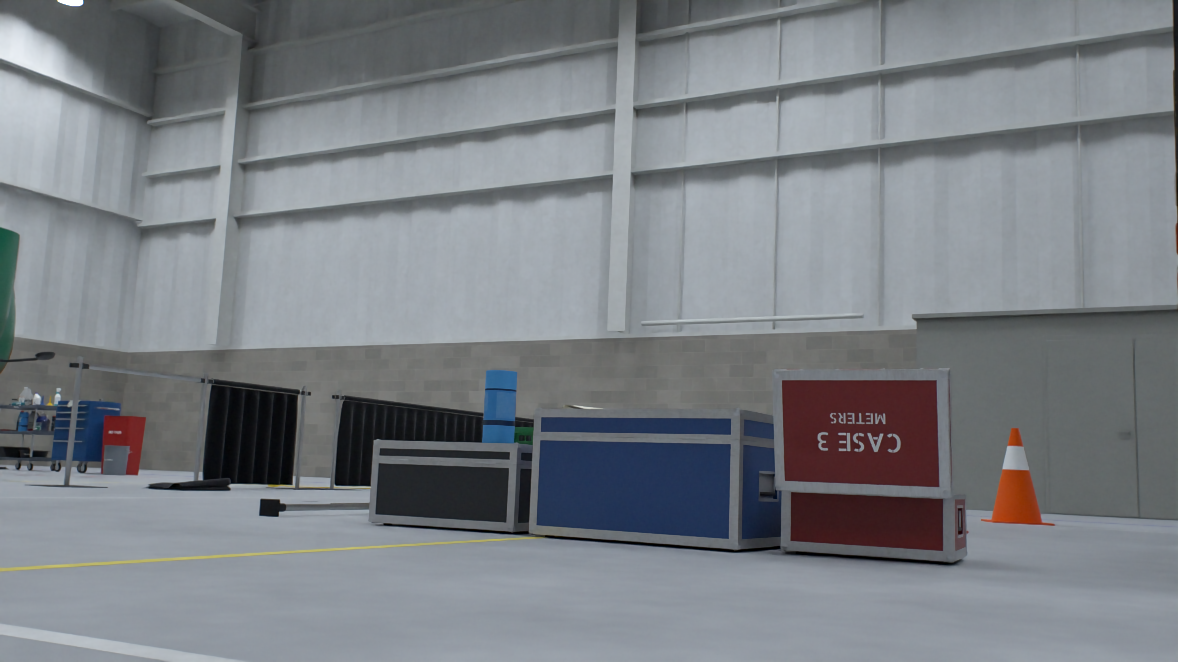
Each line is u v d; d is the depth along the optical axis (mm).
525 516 3790
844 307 16119
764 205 16971
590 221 18425
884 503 3188
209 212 23049
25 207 21660
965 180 15546
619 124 17861
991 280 15138
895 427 3101
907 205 15879
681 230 17512
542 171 19057
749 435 3346
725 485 3283
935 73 15932
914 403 3077
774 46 17280
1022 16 15490
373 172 21004
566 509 3569
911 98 16061
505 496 3745
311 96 21851
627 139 17747
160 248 23604
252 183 22504
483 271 19413
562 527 3566
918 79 16037
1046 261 14846
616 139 17849
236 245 22440
